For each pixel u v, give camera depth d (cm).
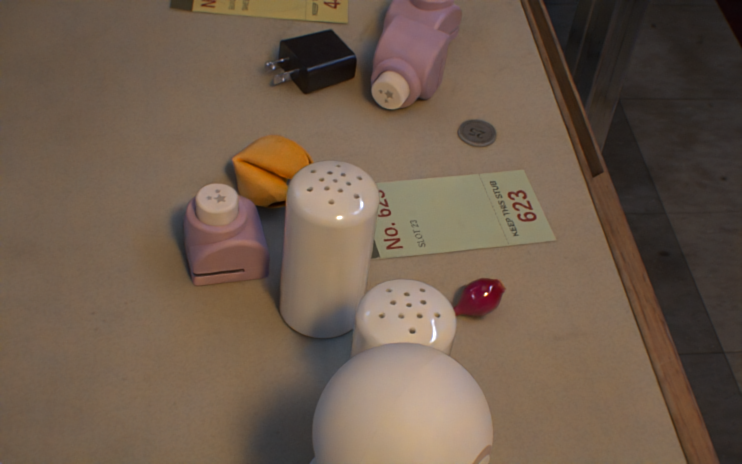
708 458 60.8
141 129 73.5
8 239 66.2
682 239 206.2
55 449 57.3
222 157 72.5
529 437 60.6
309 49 77.3
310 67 76.0
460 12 81.8
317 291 60.9
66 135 72.4
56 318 62.7
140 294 64.5
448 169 73.9
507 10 86.2
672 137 224.9
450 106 78.1
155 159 71.8
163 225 68.1
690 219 209.9
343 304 61.9
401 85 75.1
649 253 203.0
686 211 211.2
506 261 69.0
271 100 76.6
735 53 245.7
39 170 70.1
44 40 78.4
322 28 82.5
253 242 64.1
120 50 78.5
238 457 58.1
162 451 57.8
